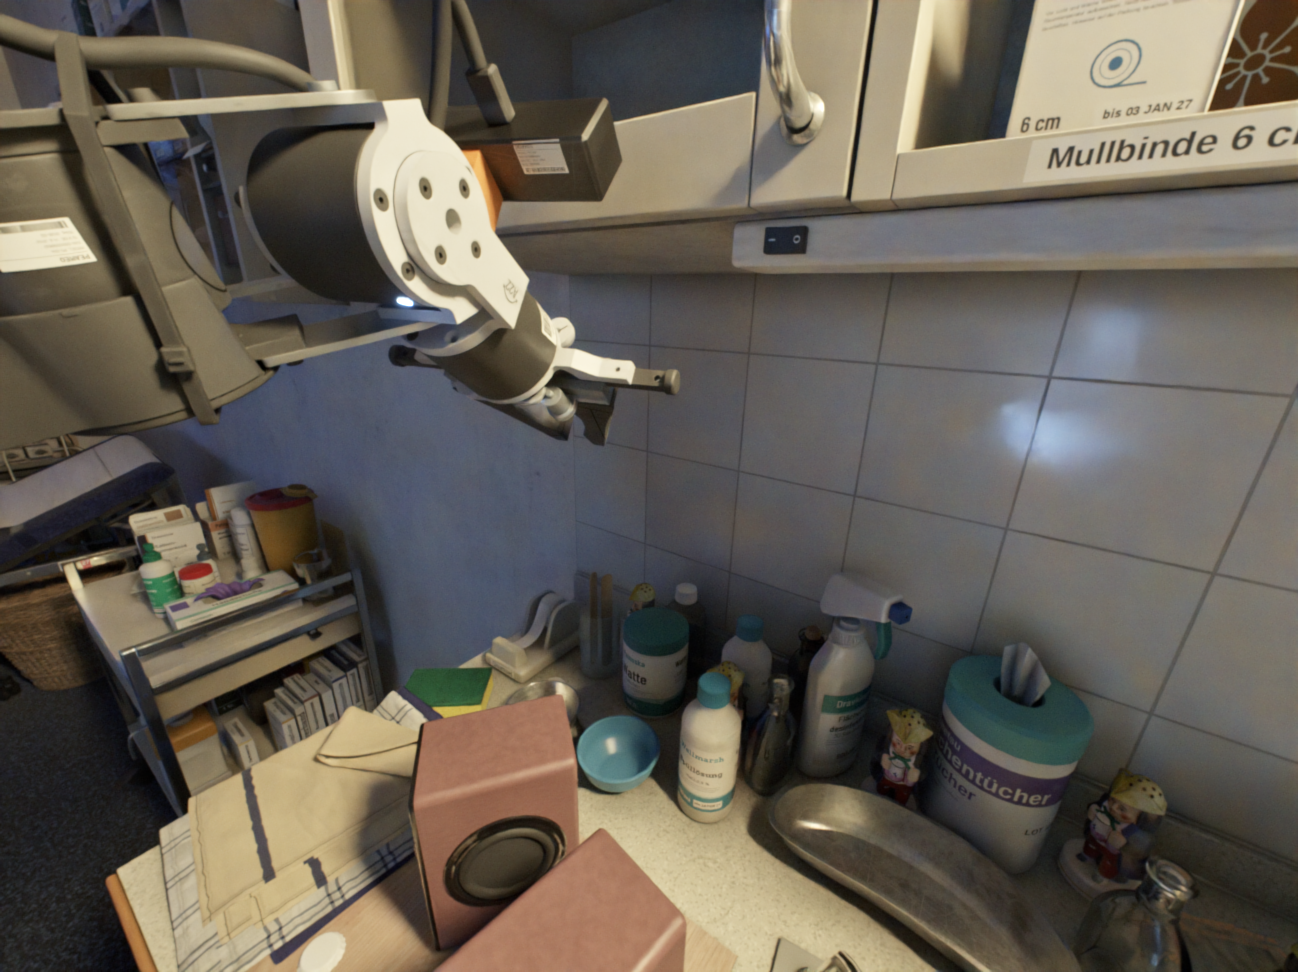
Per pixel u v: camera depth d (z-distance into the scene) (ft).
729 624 2.383
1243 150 0.530
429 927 1.342
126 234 0.417
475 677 2.132
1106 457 1.447
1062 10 0.622
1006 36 1.299
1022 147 0.627
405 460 3.751
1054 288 1.417
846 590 1.674
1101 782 1.669
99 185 0.398
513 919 0.899
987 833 1.506
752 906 1.432
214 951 1.267
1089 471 1.477
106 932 3.740
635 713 2.094
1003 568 1.669
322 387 4.216
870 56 0.710
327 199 0.489
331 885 1.411
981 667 1.621
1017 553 1.635
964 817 1.542
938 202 0.724
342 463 4.375
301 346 0.572
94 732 5.443
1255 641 1.370
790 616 2.182
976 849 1.480
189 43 0.450
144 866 1.468
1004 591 1.685
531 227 1.122
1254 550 1.326
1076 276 1.384
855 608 1.648
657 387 0.841
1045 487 1.547
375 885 1.428
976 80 1.079
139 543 4.341
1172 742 1.532
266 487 5.642
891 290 1.645
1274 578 1.318
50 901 3.916
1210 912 1.465
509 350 0.740
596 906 0.923
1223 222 0.593
